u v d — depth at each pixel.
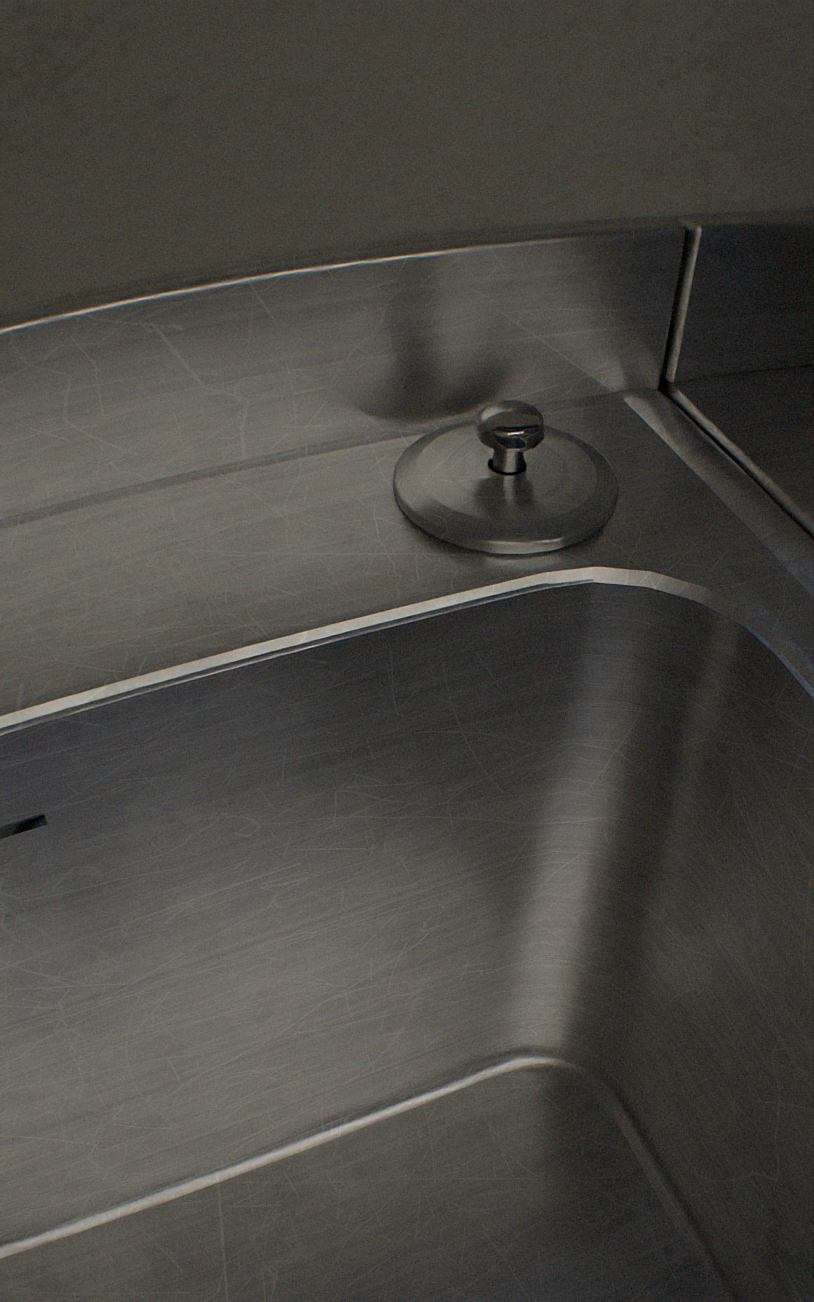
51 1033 0.317
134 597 0.263
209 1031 0.358
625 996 0.428
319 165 0.262
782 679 0.280
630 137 0.298
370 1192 0.436
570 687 0.319
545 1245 0.430
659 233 0.313
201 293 0.260
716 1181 0.405
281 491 0.298
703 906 0.355
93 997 0.315
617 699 0.324
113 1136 0.377
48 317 0.243
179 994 0.335
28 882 0.269
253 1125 0.420
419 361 0.309
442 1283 0.414
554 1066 0.484
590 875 0.387
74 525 0.280
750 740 0.302
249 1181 0.432
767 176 0.330
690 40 0.279
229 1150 0.426
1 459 0.265
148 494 0.292
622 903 0.393
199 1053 0.365
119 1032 0.334
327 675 0.271
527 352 0.325
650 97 0.289
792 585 0.295
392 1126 0.457
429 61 0.252
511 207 0.299
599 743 0.338
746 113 0.307
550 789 0.351
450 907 0.375
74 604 0.259
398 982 0.394
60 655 0.247
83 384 0.262
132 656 0.249
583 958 0.425
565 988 0.444
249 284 0.265
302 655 0.262
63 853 0.268
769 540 0.307
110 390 0.267
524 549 0.288
